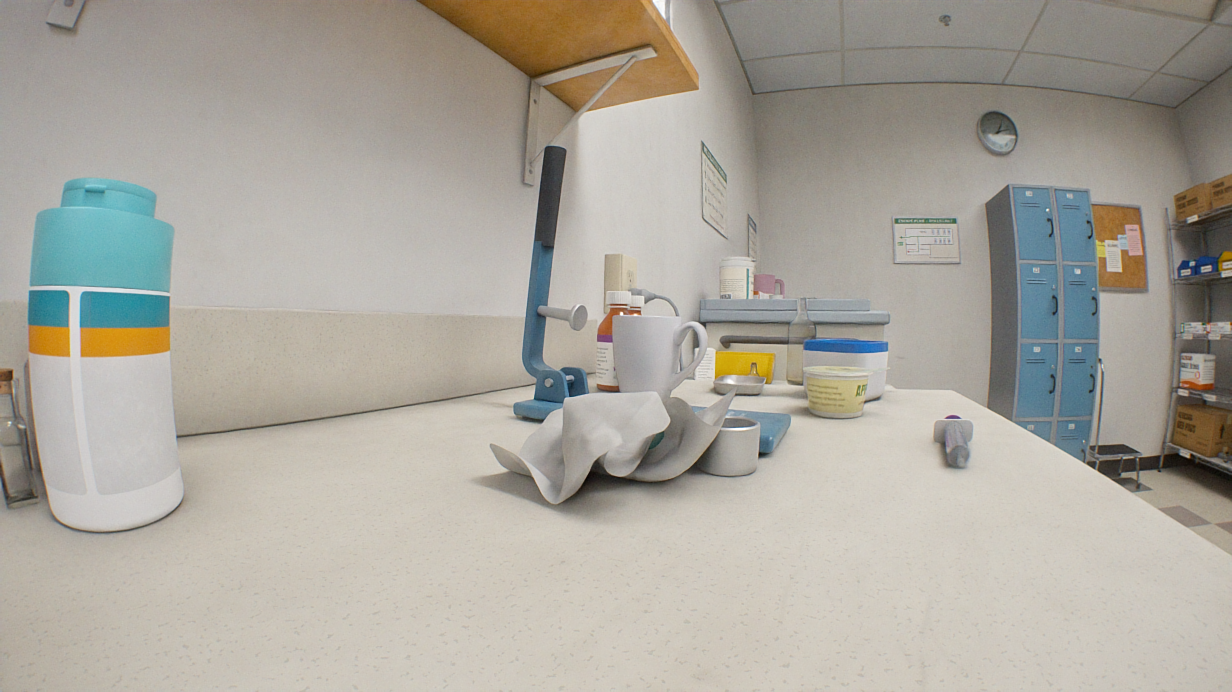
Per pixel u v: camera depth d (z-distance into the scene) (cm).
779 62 245.0
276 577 11.4
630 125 98.8
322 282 36.9
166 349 14.2
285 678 7.0
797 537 17.1
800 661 9.4
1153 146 141.6
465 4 44.6
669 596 13.3
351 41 36.4
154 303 13.0
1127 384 162.2
